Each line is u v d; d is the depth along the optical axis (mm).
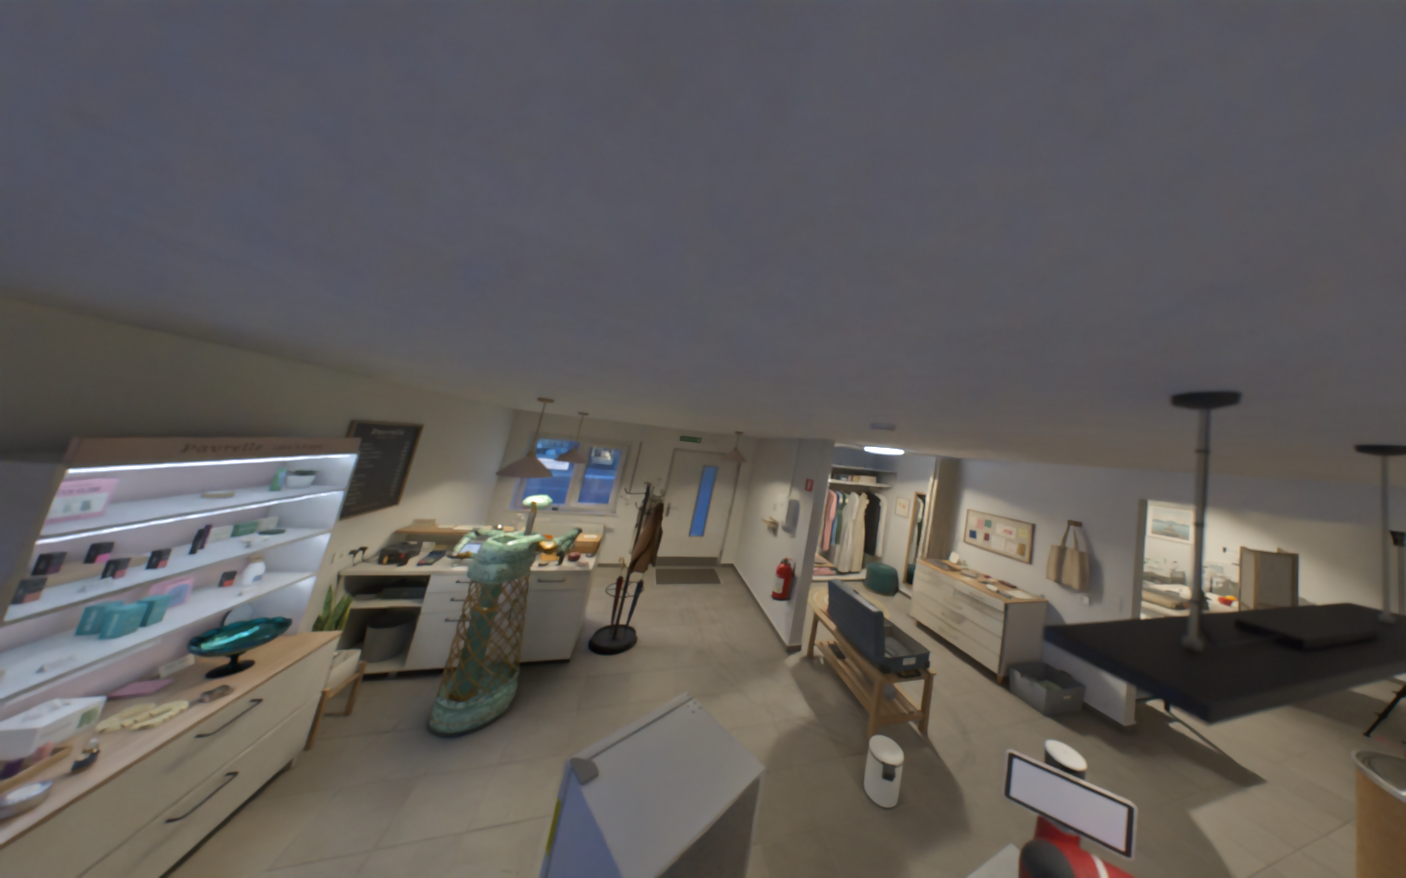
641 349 663
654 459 4513
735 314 437
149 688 1194
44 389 930
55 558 955
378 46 161
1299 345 354
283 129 217
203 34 164
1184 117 153
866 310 384
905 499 4730
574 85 169
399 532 2426
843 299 364
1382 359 365
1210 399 534
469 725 1804
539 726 1895
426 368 1290
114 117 222
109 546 1053
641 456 4464
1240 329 335
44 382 927
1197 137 161
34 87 206
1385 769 1370
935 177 199
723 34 141
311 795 1443
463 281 428
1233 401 525
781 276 330
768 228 261
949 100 157
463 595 2212
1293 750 2360
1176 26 124
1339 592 3874
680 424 3400
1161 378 501
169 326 990
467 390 2106
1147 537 5405
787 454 3806
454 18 146
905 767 1891
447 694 1807
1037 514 3146
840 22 133
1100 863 796
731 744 1193
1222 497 2171
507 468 1944
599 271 361
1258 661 495
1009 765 930
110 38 171
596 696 2156
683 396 1281
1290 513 1933
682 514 4621
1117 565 2562
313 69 176
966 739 2138
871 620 2103
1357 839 1377
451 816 1423
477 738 1784
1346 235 208
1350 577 3835
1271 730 2545
